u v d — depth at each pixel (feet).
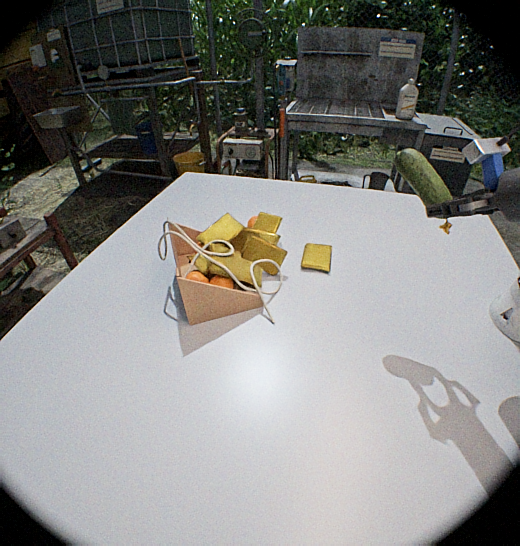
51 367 1.907
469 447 1.405
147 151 9.047
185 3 7.930
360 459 1.430
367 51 6.394
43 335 2.126
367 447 1.474
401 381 1.756
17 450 1.457
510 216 1.158
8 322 4.499
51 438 1.532
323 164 10.627
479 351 1.871
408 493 1.278
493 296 2.257
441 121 6.833
